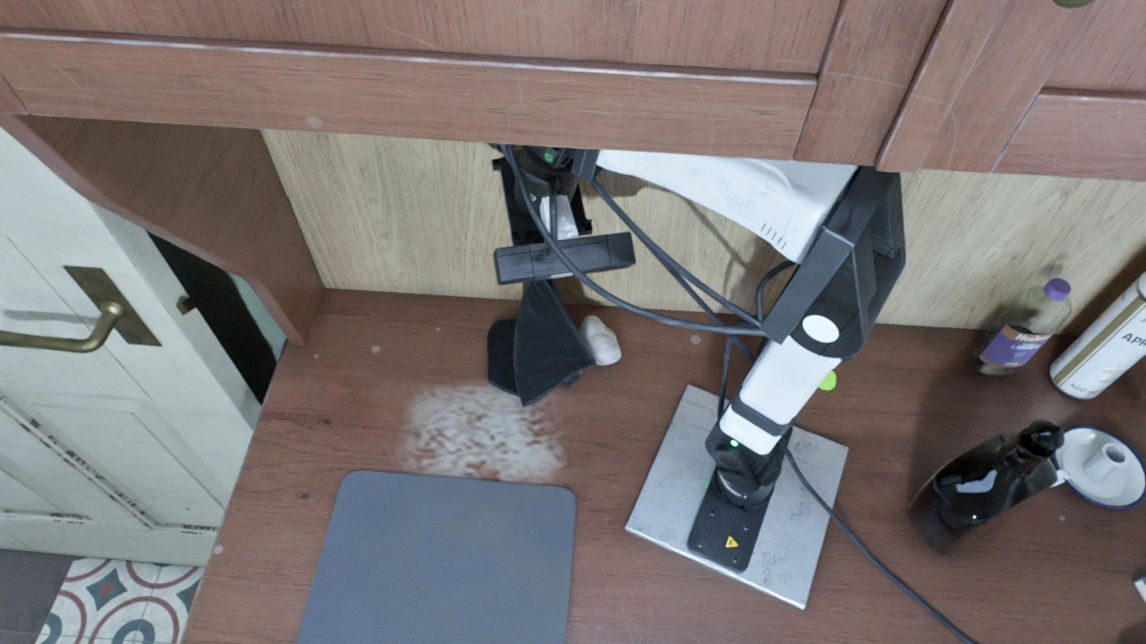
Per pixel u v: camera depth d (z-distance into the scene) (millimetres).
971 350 1006
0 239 748
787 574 815
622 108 409
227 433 1077
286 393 942
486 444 908
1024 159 421
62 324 870
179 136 660
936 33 356
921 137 402
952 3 341
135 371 948
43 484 1350
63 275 790
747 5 363
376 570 812
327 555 820
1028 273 928
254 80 409
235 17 386
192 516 1401
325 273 1015
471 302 1033
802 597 801
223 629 777
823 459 896
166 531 1476
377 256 979
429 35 388
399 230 935
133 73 411
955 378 979
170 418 1052
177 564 1656
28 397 1059
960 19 346
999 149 416
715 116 410
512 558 823
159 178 634
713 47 383
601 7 369
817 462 894
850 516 865
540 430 920
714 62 390
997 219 856
